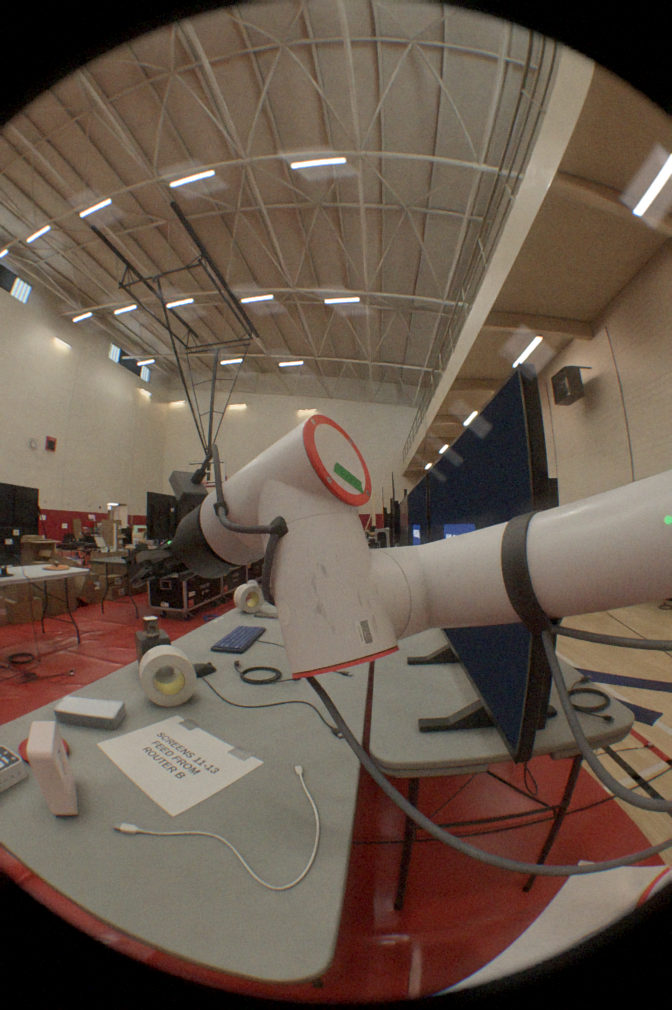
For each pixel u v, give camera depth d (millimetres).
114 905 146
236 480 289
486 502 625
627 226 2602
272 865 296
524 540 210
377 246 10923
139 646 875
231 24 1990
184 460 24744
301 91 4765
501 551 221
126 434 20300
